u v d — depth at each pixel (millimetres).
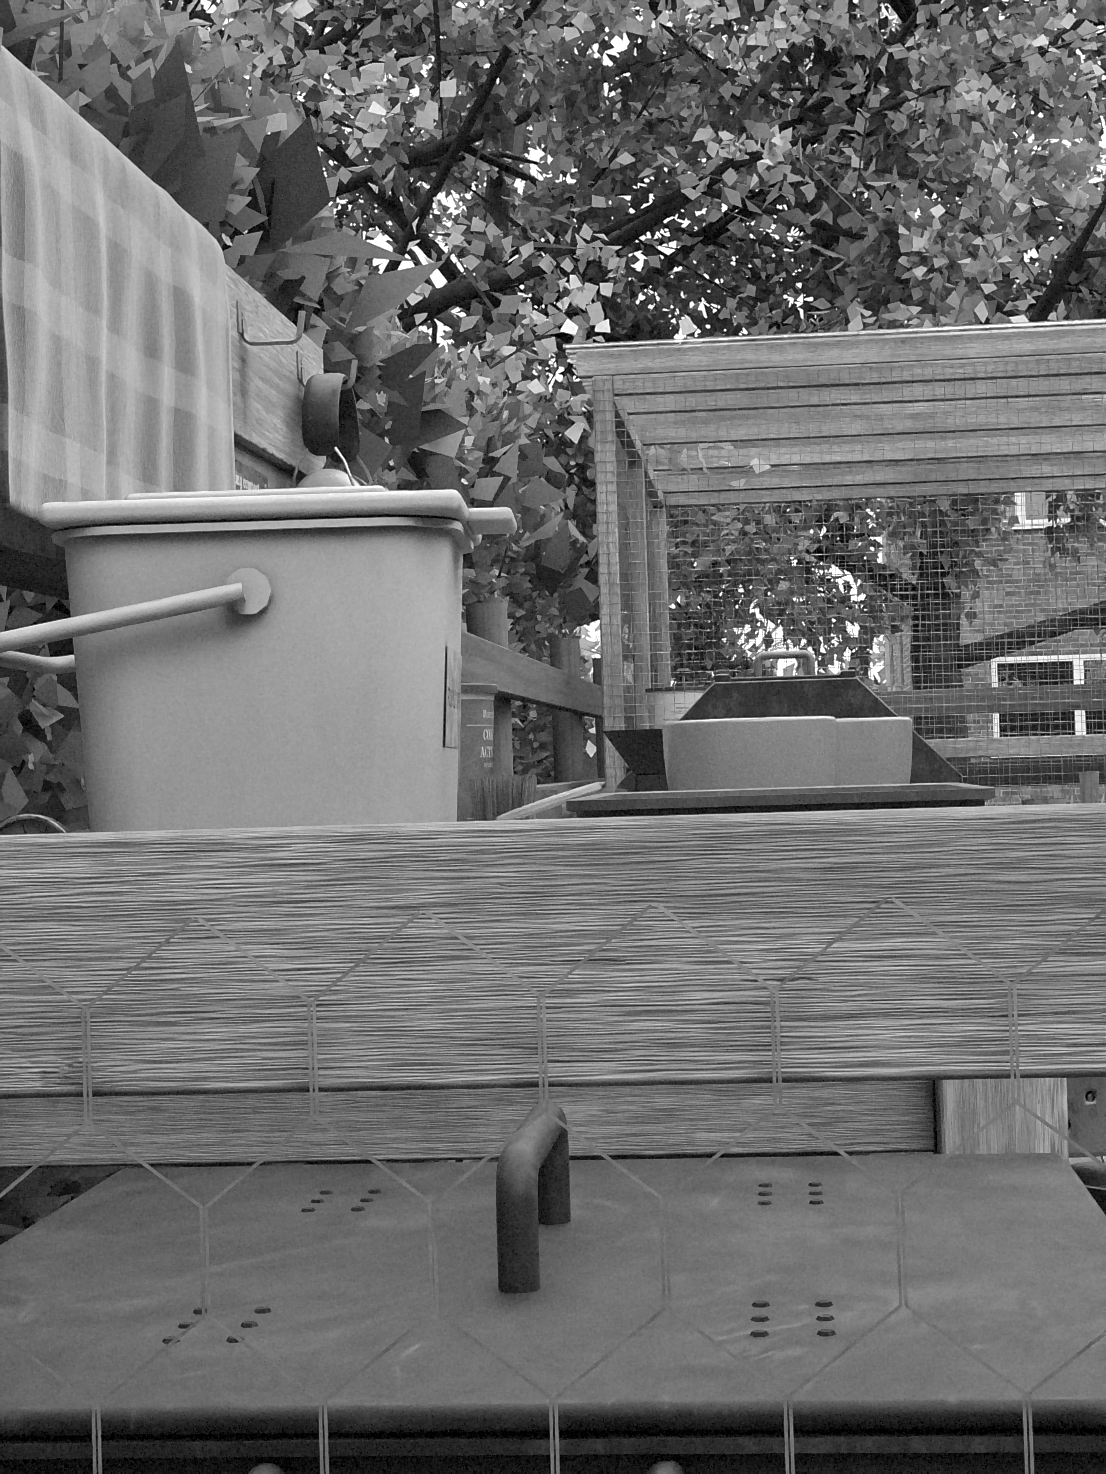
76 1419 687
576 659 7039
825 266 13436
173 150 3041
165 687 1262
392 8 10331
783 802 1202
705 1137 1198
